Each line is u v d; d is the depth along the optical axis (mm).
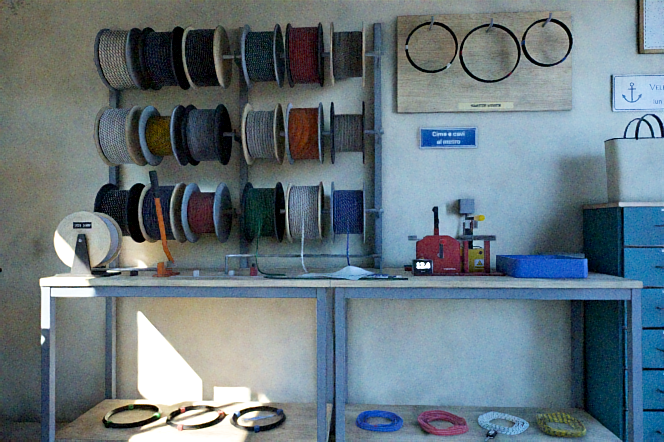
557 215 2593
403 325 2635
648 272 2210
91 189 2750
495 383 2602
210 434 2204
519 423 2311
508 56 2596
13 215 2776
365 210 2450
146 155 2443
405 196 2643
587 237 2531
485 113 2622
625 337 2213
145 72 2435
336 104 2672
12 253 2774
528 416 2401
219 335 2696
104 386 2732
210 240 2705
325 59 2678
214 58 2365
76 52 2765
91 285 2110
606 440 2130
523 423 2316
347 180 2663
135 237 2469
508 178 2611
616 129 2580
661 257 2207
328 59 2677
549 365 2586
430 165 2637
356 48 2360
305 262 2672
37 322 2760
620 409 2225
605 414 2353
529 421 2339
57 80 2770
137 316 2725
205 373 2698
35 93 2777
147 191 2430
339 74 2449
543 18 2587
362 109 2457
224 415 2425
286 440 2139
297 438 2159
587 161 2587
